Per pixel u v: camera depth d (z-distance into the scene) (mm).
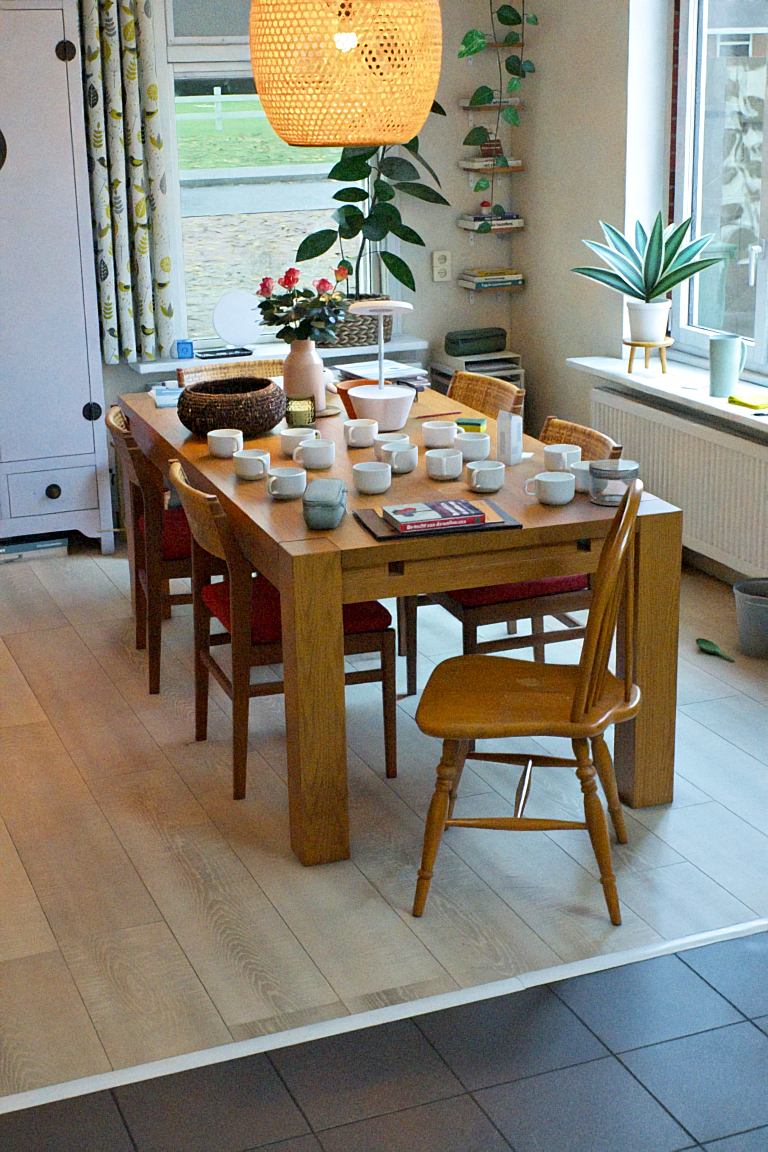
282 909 3755
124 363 6766
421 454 4640
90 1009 3375
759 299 5891
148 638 5002
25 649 5463
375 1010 3340
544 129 6834
